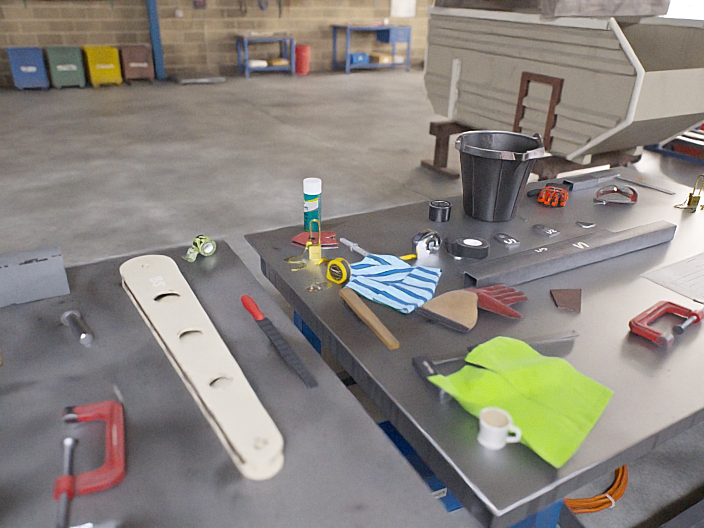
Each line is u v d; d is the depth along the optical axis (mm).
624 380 1256
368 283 1604
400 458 1032
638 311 1529
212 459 1019
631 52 3433
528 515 1077
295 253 1799
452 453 1047
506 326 1444
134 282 1507
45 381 1202
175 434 1072
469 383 1216
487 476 1000
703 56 4051
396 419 1273
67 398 1155
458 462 1027
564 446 1067
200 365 1191
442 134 5314
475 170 1999
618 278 1701
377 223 2042
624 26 4532
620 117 3612
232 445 1018
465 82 4814
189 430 1083
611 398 1200
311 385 1206
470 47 4646
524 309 1523
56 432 1069
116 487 957
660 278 1707
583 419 1135
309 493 957
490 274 1572
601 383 1245
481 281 1555
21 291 1466
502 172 1958
